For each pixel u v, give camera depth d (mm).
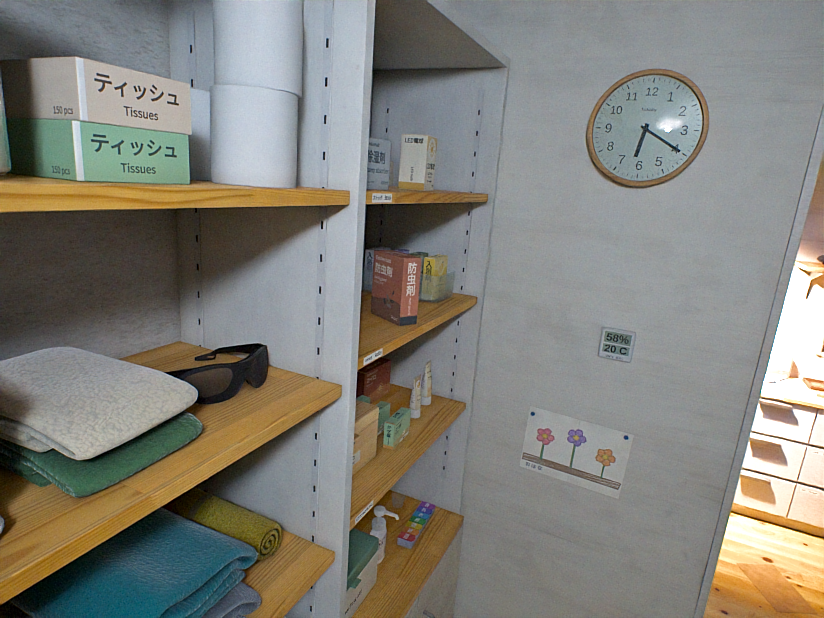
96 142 448
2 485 509
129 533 719
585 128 1231
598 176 1239
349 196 740
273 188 613
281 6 595
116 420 528
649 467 1320
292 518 924
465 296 1373
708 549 1296
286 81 621
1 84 469
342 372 813
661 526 1336
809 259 3069
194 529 733
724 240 1153
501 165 1334
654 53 1142
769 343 1147
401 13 896
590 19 1183
